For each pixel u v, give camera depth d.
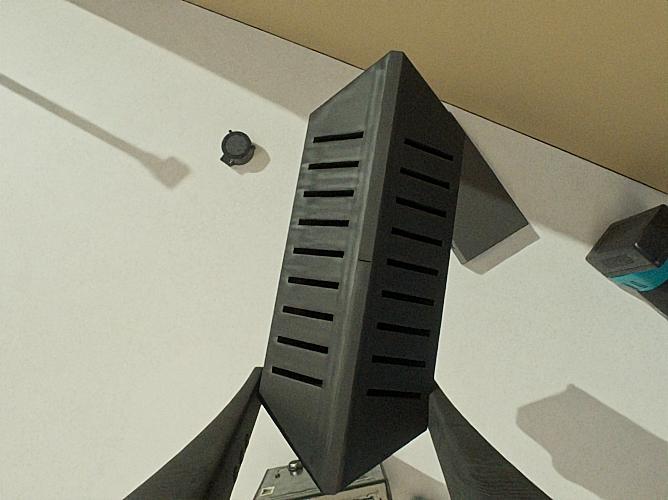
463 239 0.603
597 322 0.608
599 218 0.636
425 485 0.571
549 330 0.607
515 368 0.598
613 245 0.566
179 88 0.682
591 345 0.602
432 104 0.131
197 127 0.669
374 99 0.127
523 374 0.596
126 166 0.659
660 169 0.596
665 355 0.598
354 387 0.114
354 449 0.113
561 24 0.450
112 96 0.681
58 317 0.617
